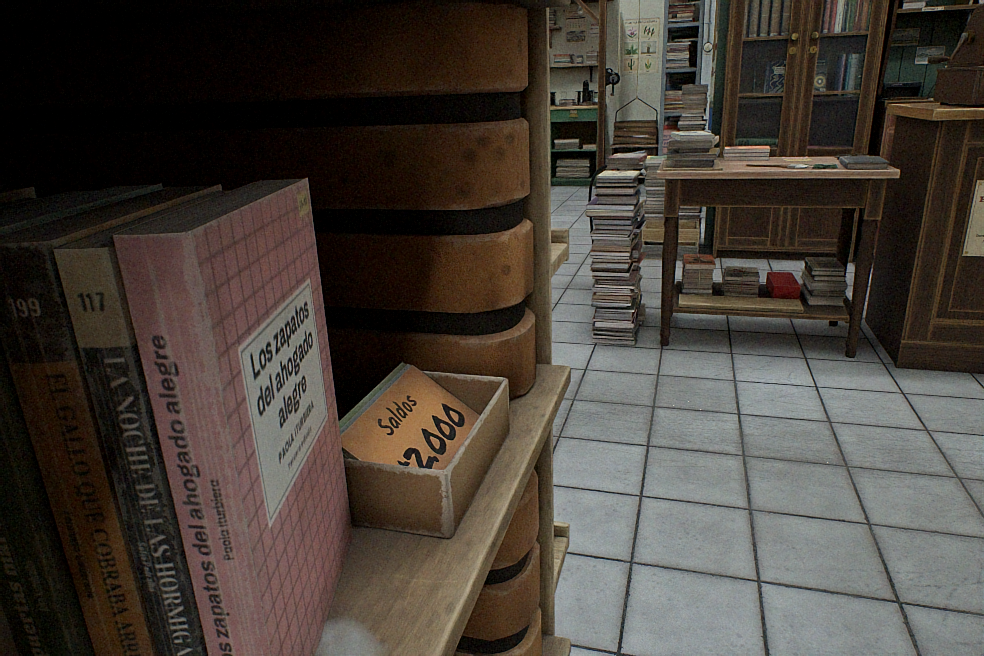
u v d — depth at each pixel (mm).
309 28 499
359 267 554
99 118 585
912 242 2505
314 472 333
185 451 232
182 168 570
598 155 7354
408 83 492
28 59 576
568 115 7459
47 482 243
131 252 209
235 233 245
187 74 539
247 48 517
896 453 2011
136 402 229
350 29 490
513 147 516
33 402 232
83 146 592
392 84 495
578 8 7121
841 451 2033
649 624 1410
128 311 220
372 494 410
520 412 562
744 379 2549
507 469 478
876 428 2158
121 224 252
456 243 524
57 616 255
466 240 523
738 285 2906
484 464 464
